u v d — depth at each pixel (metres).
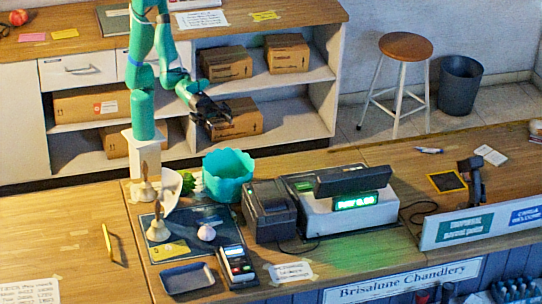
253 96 5.159
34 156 4.422
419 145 3.557
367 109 5.400
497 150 3.555
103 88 4.442
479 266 3.203
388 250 3.046
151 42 3.218
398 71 5.411
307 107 5.171
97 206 3.160
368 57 5.276
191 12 4.423
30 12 4.364
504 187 3.360
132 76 3.327
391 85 5.460
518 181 3.394
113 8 4.384
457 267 3.165
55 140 4.795
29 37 4.155
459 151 3.537
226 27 4.313
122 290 2.830
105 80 4.289
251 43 4.936
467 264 3.173
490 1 5.303
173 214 3.146
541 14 5.490
